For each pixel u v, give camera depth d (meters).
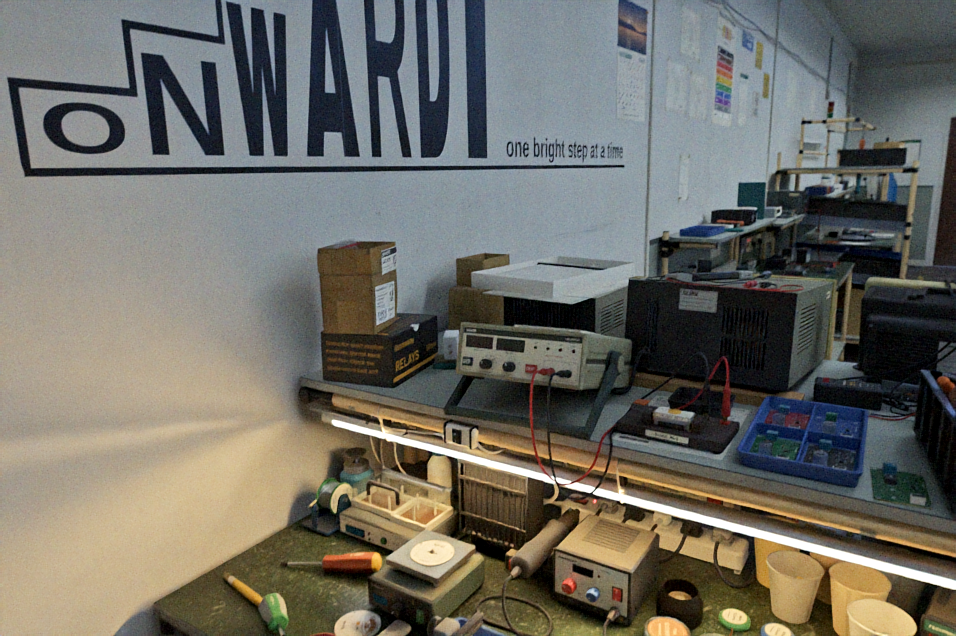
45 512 0.928
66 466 0.945
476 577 1.052
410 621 0.984
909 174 9.200
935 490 0.772
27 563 0.915
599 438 0.942
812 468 0.795
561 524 1.096
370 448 1.489
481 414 1.019
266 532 1.263
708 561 1.129
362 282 1.159
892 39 8.183
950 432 0.768
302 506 1.334
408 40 1.457
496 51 1.749
